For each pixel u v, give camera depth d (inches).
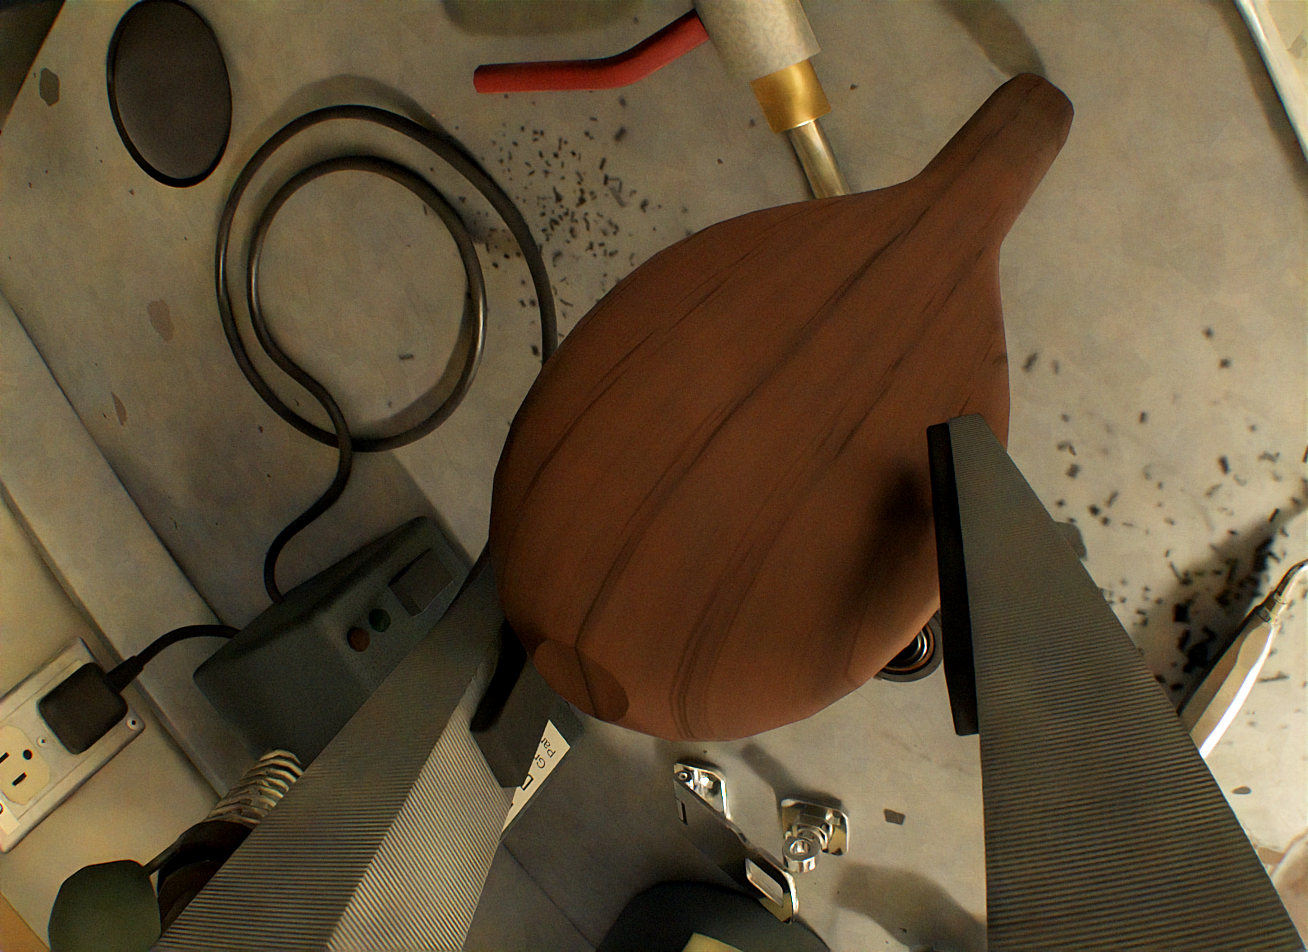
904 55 9.62
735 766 15.87
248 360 16.54
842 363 3.80
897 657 12.98
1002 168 6.20
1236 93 8.15
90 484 20.11
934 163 5.95
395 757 2.66
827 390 3.65
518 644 3.11
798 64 9.59
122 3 14.10
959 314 4.52
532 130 12.07
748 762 15.69
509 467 3.01
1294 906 12.00
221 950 2.12
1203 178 8.73
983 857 14.40
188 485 19.39
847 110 10.21
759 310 3.82
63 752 17.74
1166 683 11.58
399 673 3.05
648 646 2.70
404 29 12.13
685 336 3.55
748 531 3.03
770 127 10.10
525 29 11.41
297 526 17.18
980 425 3.32
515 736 2.91
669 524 2.94
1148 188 9.08
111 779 19.97
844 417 3.58
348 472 16.15
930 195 5.31
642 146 11.53
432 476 15.84
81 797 19.35
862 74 9.93
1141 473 10.55
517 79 11.04
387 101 12.81
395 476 16.25
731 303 3.79
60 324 19.13
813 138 9.96
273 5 12.83
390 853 2.37
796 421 3.45
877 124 10.14
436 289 13.99
